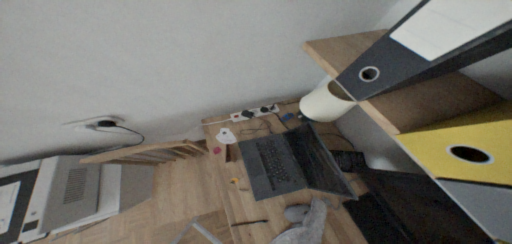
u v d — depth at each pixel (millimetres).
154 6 212
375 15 359
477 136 134
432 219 323
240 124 705
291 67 493
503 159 125
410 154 212
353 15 339
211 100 571
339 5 300
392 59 170
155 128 702
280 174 571
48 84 292
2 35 196
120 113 477
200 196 769
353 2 303
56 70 267
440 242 328
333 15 322
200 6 229
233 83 490
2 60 226
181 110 585
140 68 317
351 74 229
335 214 519
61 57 247
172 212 729
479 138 133
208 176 822
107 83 333
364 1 308
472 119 161
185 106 560
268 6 260
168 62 322
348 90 247
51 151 625
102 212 615
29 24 193
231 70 416
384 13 361
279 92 692
